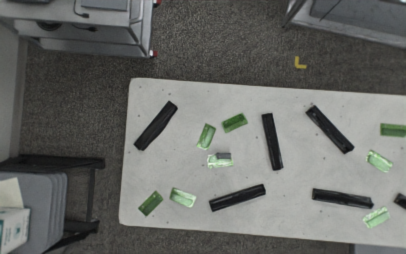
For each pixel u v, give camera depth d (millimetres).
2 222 1584
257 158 1853
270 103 1860
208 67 2608
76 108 2600
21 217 1747
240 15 2617
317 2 2366
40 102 2601
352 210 1848
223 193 1849
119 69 2607
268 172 1852
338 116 1859
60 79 2605
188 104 1860
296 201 1848
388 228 1846
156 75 2606
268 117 1808
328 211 1847
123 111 2600
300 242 2578
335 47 2611
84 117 2599
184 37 2613
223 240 2578
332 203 1848
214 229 1845
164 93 1861
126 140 1855
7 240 1637
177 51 2610
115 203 2584
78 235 2273
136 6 2103
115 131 2596
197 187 1850
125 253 2576
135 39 2010
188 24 2615
